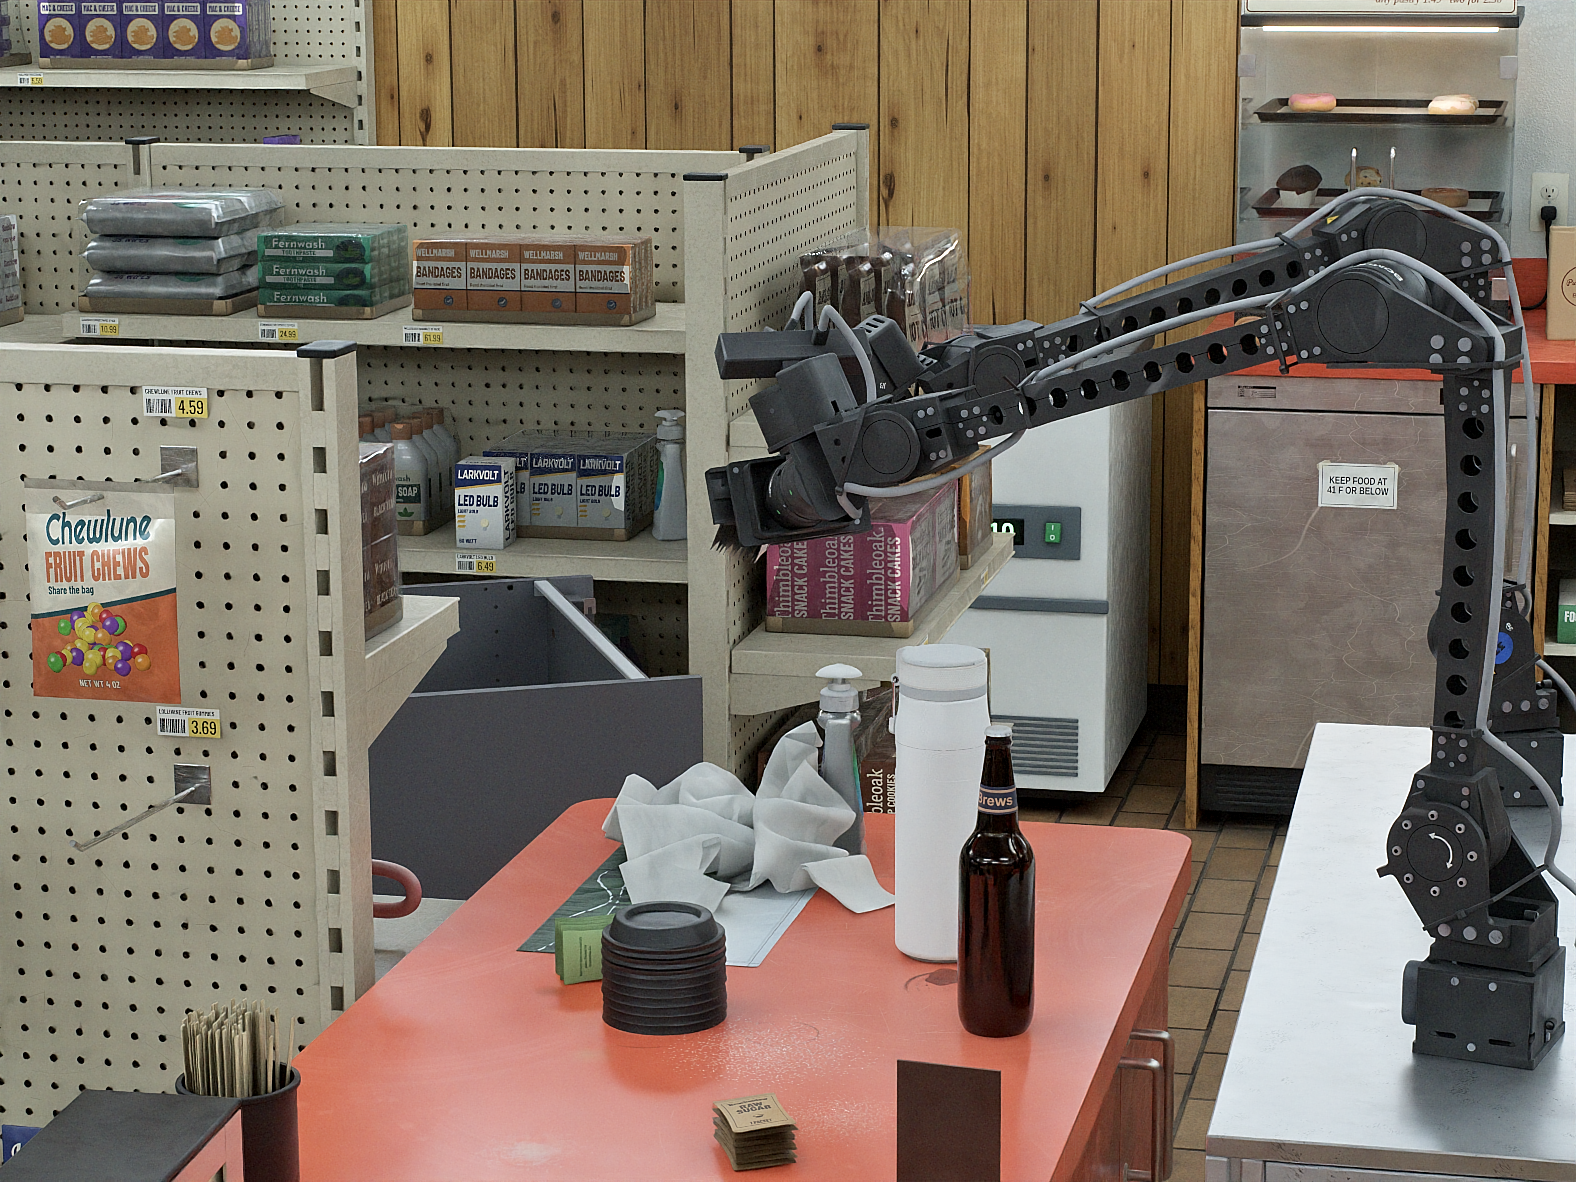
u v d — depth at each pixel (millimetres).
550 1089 2534
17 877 2926
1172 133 6863
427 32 7172
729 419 4407
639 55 7079
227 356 2785
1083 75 6880
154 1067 2933
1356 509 6201
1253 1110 2394
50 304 5039
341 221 4911
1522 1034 2467
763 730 4725
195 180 4949
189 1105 2135
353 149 4883
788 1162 2379
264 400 2787
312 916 2871
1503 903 2535
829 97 7006
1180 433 6981
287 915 2876
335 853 2840
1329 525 6217
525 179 4836
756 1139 2380
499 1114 2484
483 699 3774
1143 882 3045
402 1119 2475
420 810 3780
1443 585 2473
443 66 7179
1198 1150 4783
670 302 4824
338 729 2817
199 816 2876
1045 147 6927
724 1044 2630
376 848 3775
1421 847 2490
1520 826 3100
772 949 2861
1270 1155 2341
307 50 7188
